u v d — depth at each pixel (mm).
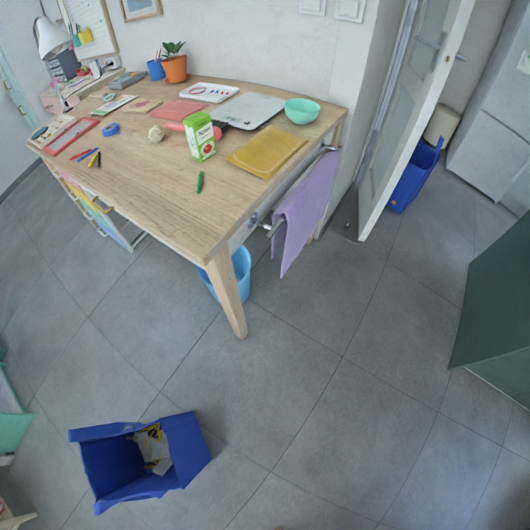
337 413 931
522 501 514
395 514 680
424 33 503
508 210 1511
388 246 1308
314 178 556
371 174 1234
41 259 1315
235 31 585
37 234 1424
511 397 842
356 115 694
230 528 698
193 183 481
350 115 667
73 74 1045
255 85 732
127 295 1191
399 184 1272
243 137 557
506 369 668
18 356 1006
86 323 1118
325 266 1252
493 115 1026
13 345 1034
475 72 1159
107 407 931
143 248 1322
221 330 1110
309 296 1179
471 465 728
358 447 855
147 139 578
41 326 1100
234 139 553
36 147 665
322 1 385
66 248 1347
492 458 717
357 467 813
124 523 666
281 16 480
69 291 1203
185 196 464
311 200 583
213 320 1134
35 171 1855
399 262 1260
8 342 1040
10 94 1112
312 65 586
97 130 645
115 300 1179
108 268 1268
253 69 698
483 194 1578
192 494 771
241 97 643
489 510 565
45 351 1035
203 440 871
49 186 1686
